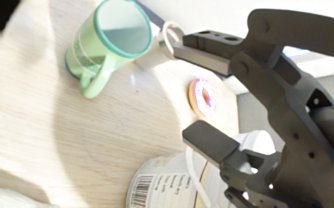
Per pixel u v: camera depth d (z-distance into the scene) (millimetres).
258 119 706
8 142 140
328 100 62
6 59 137
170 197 221
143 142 334
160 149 367
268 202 81
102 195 245
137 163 314
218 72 76
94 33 162
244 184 99
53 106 204
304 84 61
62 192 194
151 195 243
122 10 210
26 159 160
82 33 174
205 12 426
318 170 50
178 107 437
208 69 80
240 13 417
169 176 246
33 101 178
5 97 140
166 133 389
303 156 54
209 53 79
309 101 70
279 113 56
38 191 164
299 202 68
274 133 654
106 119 277
